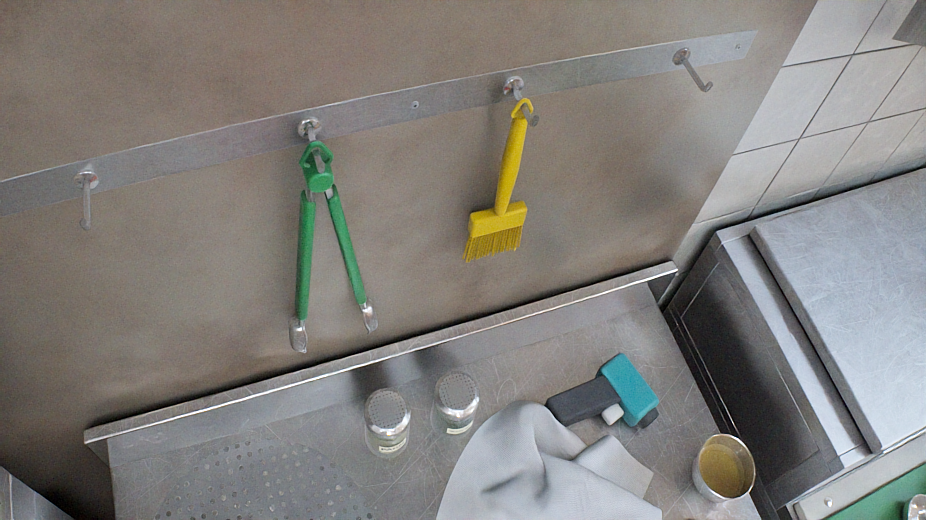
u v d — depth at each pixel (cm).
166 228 64.1
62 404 81.5
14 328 66.8
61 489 100.4
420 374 103.0
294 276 78.0
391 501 94.6
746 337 103.5
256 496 92.6
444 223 80.5
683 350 121.9
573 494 94.4
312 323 87.6
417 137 67.0
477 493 96.2
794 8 71.2
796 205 115.4
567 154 78.3
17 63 44.8
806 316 96.6
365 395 102.3
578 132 75.7
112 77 49.0
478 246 80.7
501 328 100.3
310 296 82.5
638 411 100.7
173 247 66.6
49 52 45.2
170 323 76.4
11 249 58.2
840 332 95.4
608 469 98.7
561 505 93.5
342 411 100.6
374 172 68.9
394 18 54.7
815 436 92.0
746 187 102.6
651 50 68.7
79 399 82.0
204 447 95.4
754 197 106.5
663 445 102.7
